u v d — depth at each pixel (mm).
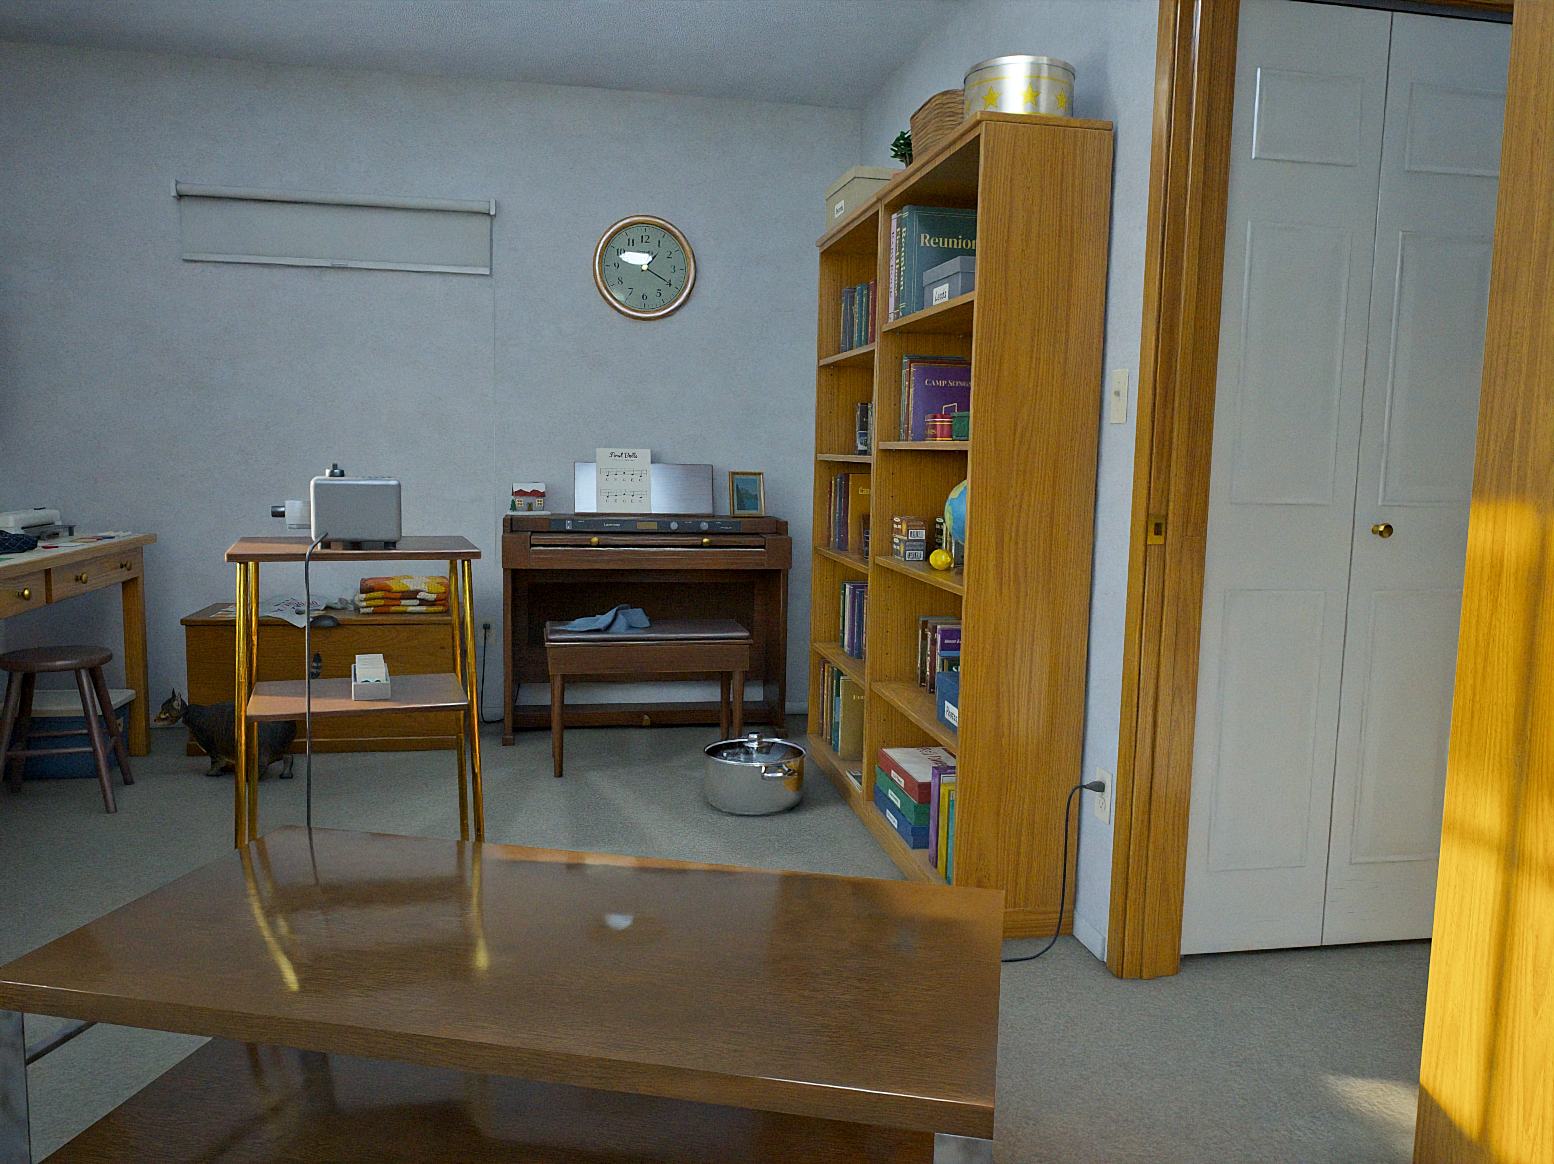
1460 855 1464
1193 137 2269
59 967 1431
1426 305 2488
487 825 3367
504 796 3647
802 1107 1213
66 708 3659
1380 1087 2061
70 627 4308
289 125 4255
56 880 2876
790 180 4622
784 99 4534
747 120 4564
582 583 4583
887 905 1688
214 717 3753
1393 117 2427
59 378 4206
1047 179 2469
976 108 2540
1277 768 2549
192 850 3107
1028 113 2487
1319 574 2517
